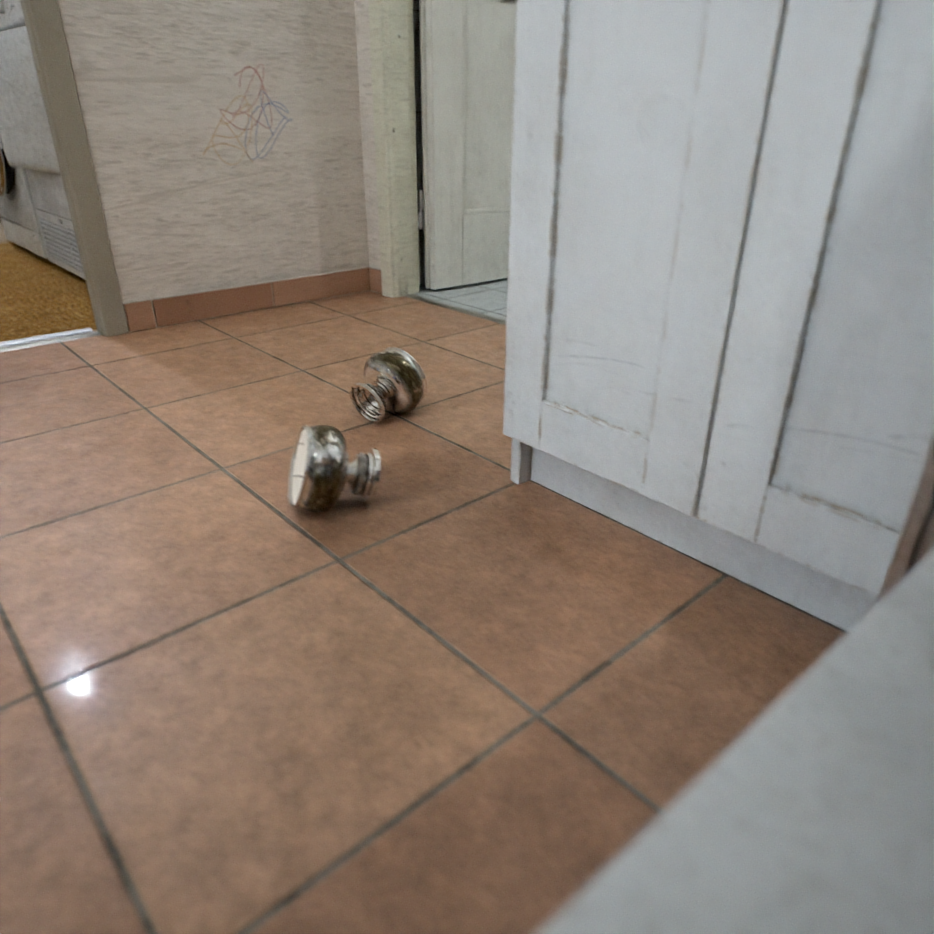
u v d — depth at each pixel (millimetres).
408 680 670
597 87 726
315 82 1849
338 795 556
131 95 1579
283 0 1727
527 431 950
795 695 346
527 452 1016
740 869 265
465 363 1537
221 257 1838
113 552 864
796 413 670
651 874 263
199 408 1292
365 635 728
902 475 615
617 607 771
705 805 290
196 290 1824
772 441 688
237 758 587
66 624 741
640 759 588
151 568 834
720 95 627
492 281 2314
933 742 320
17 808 544
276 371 1483
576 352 854
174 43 1601
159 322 1780
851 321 609
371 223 2077
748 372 685
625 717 629
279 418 1251
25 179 2368
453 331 1768
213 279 1844
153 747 597
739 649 711
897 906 253
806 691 348
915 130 534
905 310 575
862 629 391
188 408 1292
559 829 530
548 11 734
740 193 640
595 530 916
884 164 556
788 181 606
